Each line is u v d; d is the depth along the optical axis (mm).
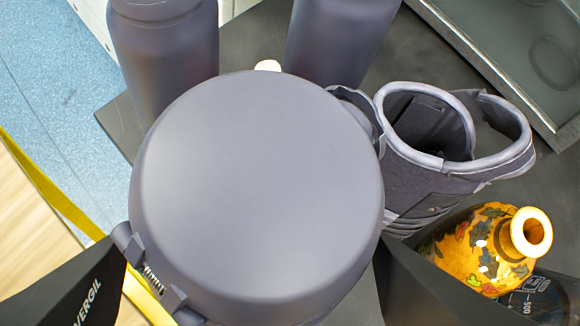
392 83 293
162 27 270
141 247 98
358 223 99
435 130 329
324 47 344
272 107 105
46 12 1442
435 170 270
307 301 95
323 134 104
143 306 1011
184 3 257
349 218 99
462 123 303
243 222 94
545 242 301
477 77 550
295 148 101
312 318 108
